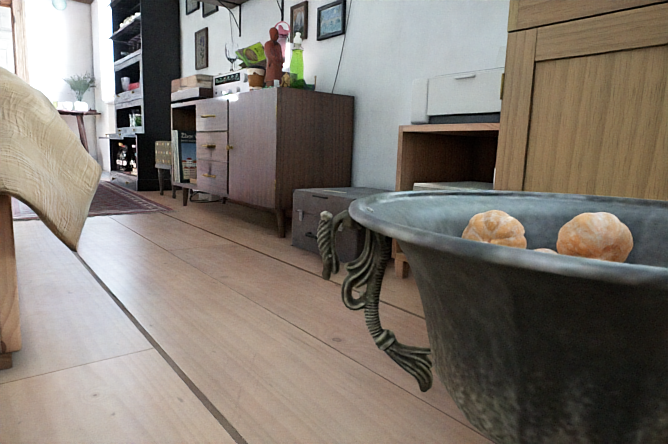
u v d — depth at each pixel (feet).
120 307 3.519
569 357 0.805
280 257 5.267
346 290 1.260
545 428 0.880
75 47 19.789
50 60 19.297
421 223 1.430
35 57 18.960
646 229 1.458
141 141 11.682
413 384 2.496
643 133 2.363
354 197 5.050
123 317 3.304
